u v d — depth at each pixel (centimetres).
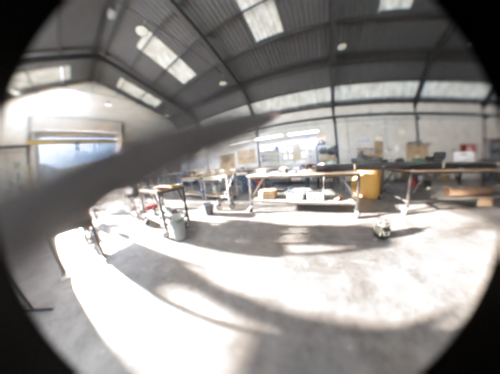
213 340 53.3
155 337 48.1
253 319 69.4
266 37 325.0
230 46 365.3
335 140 545.6
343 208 253.0
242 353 45.6
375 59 290.7
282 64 436.8
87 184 7.2
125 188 10.5
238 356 43.8
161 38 295.4
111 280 86.7
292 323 62.5
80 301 50.5
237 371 35.2
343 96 474.7
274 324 63.9
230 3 213.4
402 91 328.1
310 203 239.5
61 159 5.3
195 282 106.7
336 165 224.6
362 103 442.3
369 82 366.6
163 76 476.2
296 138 635.0
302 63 403.1
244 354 44.9
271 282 104.8
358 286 76.9
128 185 10.8
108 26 183.7
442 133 272.1
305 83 491.0
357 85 409.3
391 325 37.3
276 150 679.6
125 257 129.8
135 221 262.1
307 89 500.1
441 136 277.3
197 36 291.9
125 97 555.0
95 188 7.8
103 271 95.1
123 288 81.9
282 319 66.9
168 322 61.6
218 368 36.4
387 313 45.7
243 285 104.0
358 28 218.1
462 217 83.8
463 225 71.4
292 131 638.1
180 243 179.9
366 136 471.3
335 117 519.5
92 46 210.7
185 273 118.3
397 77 300.1
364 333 40.9
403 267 73.7
